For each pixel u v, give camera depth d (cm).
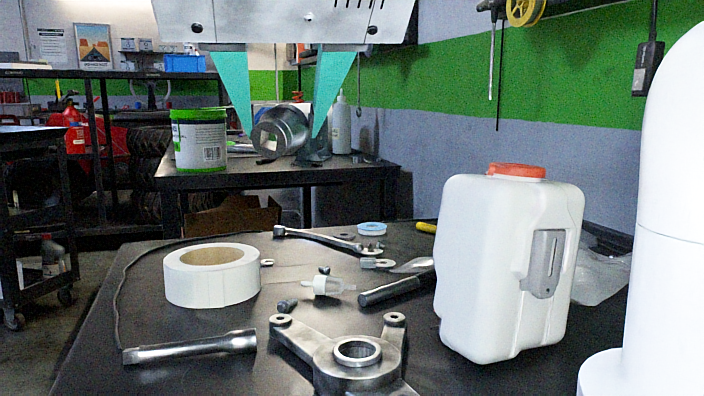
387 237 95.0
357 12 29.0
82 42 677.9
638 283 28.8
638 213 29.0
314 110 39.5
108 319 61.7
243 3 27.5
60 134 260.3
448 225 51.9
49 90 678.9
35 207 276.1
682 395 27.0
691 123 25.1
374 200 230.0
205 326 59.6
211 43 31.1
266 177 173.1
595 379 32.0
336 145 216.1
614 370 32.6
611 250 86.8
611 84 95.8
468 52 144.0
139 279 74.5
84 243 390.2
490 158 136.3
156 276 75.7
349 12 28.9
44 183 439.6
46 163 431.3
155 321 61.0
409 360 51.9
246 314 62.6
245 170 175.3
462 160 150.8
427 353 53.2
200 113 167.6
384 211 188.2
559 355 52.9
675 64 26.3
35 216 250.7
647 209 27.8
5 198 235.1
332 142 225.6
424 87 172.7
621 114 94.0
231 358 52.4
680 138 25.7
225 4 27.4
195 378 48.9
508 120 127.5
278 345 55.0
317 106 38.6
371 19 29.5
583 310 63.6
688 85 25.1
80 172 534.3
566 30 106.3
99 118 470.9
